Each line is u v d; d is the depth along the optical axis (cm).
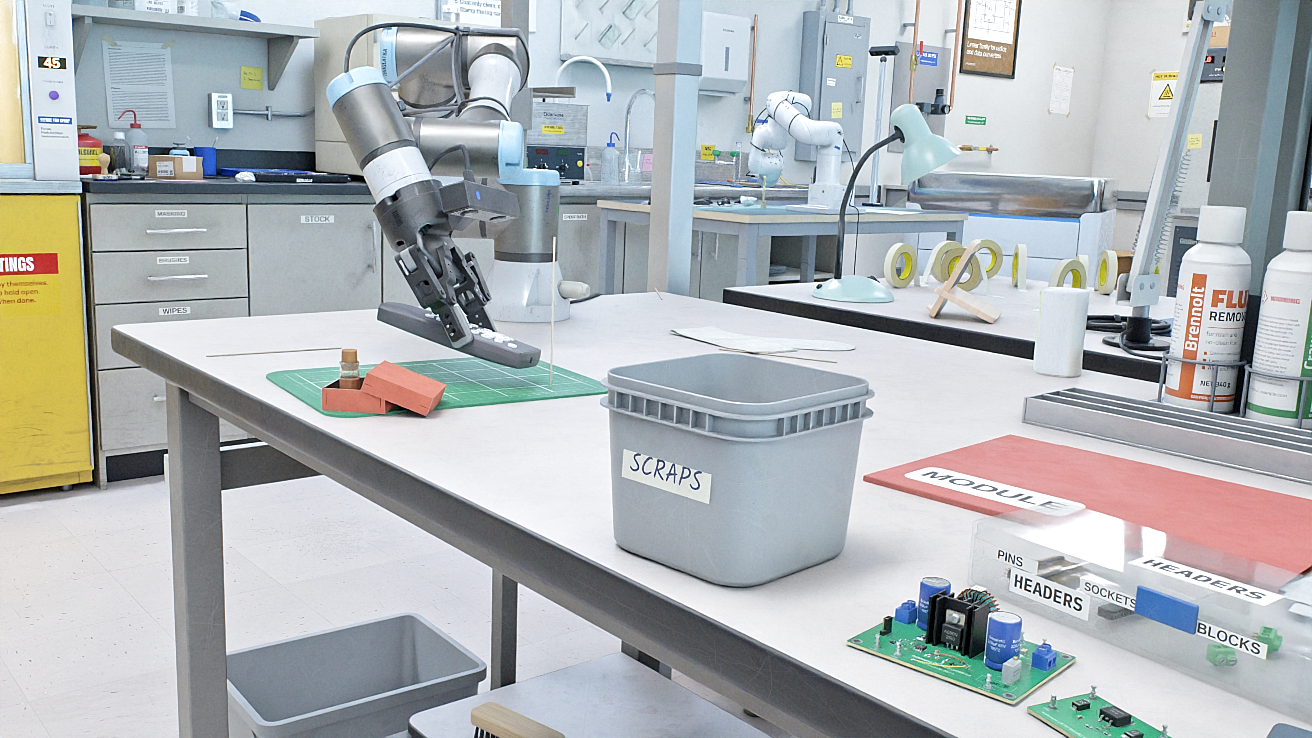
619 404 69.6
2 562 287.2
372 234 382.1
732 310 182.3
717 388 79.0
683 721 179.4
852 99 597.1
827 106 586.4
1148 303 160.7
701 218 381.5
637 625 67.3
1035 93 716.6
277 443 123.3
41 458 331.5
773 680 58.9
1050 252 453.6
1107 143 760.5
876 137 456.7
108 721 212.7
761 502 65.2
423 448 94.1
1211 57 625.6
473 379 120.7
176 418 144.6
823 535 70.2
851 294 198.2
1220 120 127.7
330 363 127.4
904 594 66.9
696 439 65.8
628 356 138.9
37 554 293.4
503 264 162.8
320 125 420.7
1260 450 96.3
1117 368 154.2
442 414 106.0
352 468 94.7
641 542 70.4
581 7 496.4
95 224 331.9
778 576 67.9
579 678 192.4
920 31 639.4
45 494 341.0
